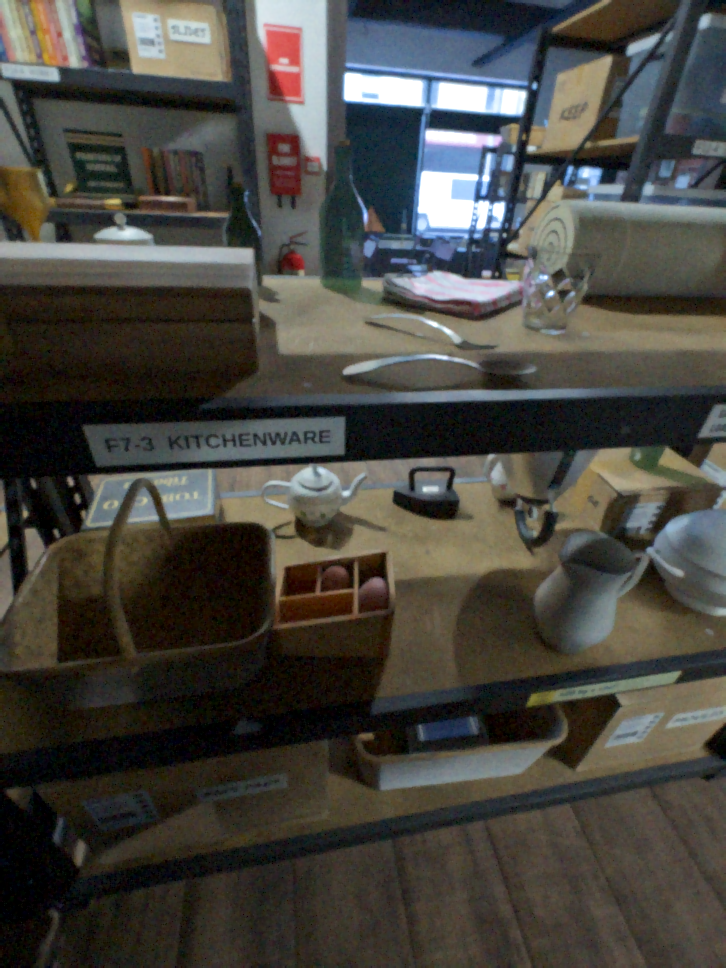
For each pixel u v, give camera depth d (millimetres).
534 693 695
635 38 1948
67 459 340
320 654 718
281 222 2693
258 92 2340
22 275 360
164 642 720
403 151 6423
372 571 803
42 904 858
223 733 612
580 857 993
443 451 398
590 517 1055
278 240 2745
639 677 727
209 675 620
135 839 834
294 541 949
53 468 342
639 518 999
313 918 890
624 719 925
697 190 1631
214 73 1861
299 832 926
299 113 2417
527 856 990
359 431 371
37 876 759
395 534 984
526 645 757
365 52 5690
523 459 854
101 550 755
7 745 587
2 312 337
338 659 717
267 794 834
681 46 1371
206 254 509
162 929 866
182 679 614
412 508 1059
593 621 677
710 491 989
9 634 590
